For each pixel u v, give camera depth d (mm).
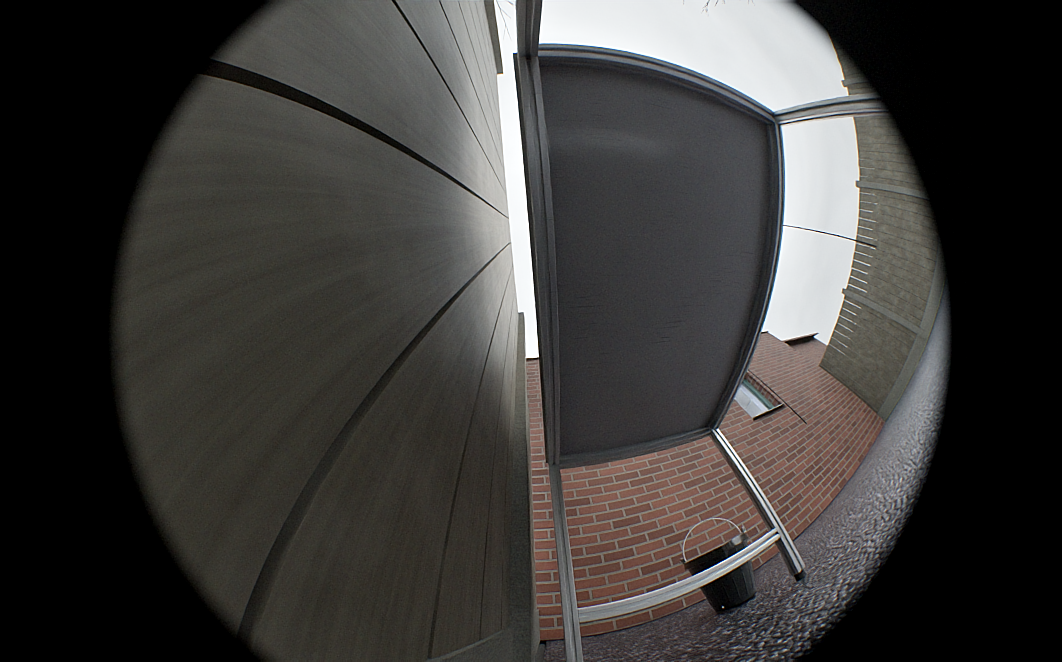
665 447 798
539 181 397
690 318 574
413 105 119
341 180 71
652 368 649
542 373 641
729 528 874
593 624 603
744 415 1725
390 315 122
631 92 314
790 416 1462
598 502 1359
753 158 345
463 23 180
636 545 1009
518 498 495
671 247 485
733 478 1202
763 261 484
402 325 135
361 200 88
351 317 87
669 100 311
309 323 62
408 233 143
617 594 746
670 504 1209
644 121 348
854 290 1253
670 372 660
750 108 248
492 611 172
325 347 70
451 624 87
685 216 448
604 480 1518
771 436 1377
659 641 261
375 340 106
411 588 74
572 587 387
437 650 56
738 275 511
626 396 696
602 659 244
